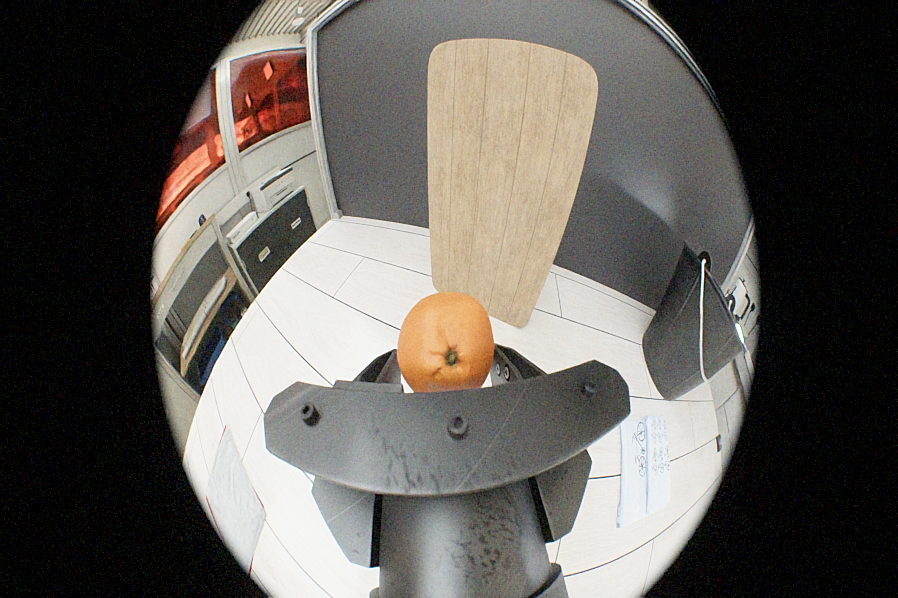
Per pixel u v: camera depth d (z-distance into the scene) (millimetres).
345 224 594
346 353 291
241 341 245
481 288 333
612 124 216
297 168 1308
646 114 148
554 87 117
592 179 315
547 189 190
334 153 474
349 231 559
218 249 562
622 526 85
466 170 223
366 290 391
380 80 308
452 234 294
